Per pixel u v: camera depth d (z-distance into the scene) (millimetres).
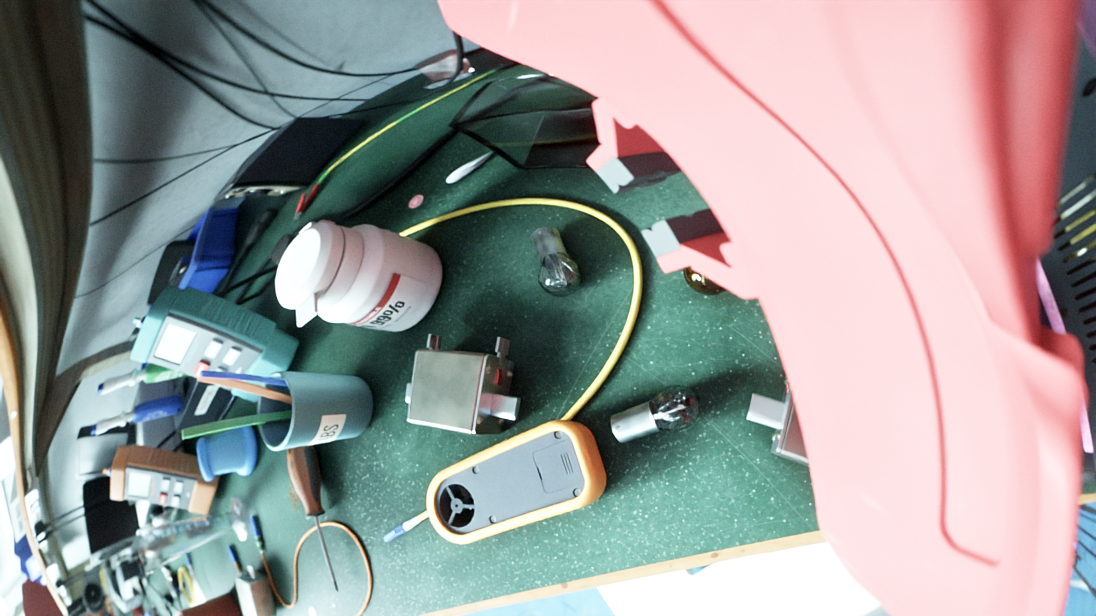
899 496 51
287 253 132
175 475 338
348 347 246
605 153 51
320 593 373
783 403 140
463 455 241
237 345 216
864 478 59
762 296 52
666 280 150
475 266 185
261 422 217
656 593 482
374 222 191
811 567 382
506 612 1168
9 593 411
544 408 206
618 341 174
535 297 181
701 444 178
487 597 275
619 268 156
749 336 145
